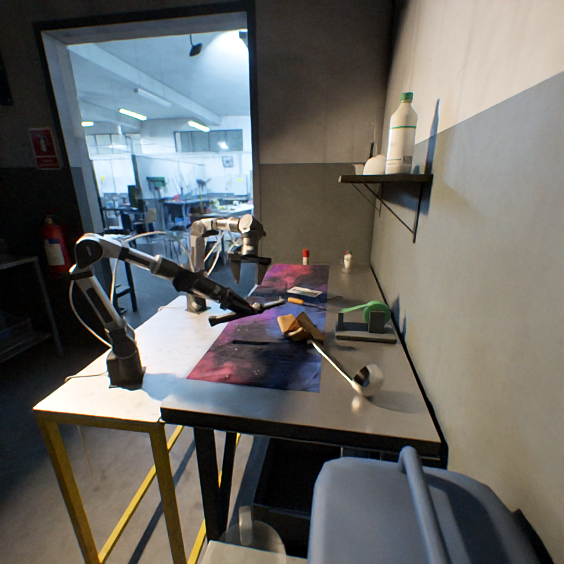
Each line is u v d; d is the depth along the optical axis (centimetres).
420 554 31.0
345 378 80.9
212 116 1203.6
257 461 132.3
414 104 104.0
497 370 44.9
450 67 71.2
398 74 136.6
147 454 161.7
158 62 710.4
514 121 43.9
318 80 174.7
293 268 185.7
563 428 32.0
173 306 145.6
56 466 86.0
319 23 166.0
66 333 269.4
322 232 202.5
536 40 39.9
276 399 73.1
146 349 107.8
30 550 119.4
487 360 47.9
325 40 168.0
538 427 35.7
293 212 201.5
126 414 77.4
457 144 64.5
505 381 42.8
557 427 32.8
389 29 161.7
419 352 83.5
